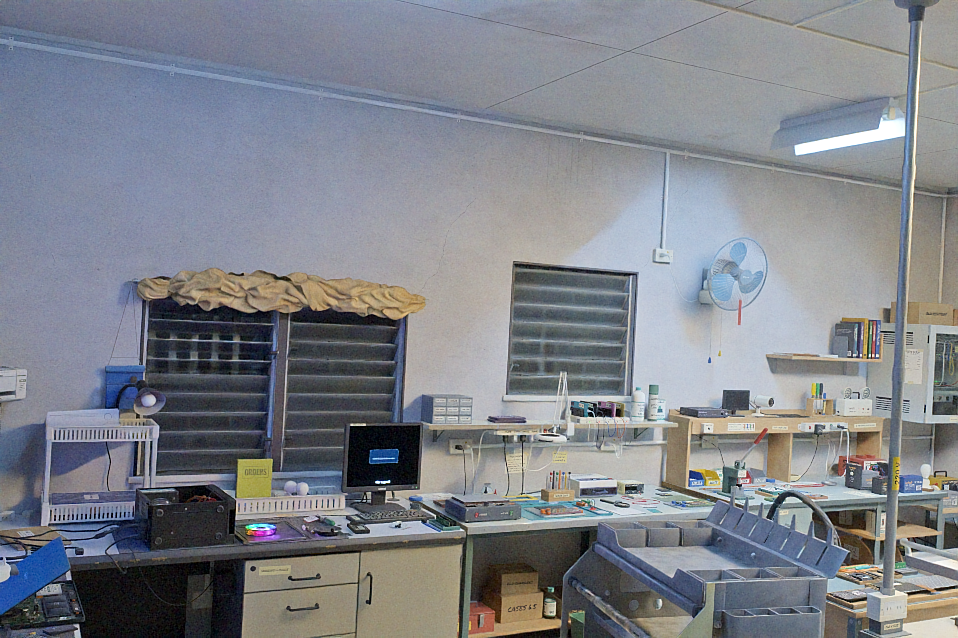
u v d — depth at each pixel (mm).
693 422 4922
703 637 2196
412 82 4102
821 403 5666
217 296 3874
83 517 3503
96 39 3683
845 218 5731
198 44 3678
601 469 4919
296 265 4133
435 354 4457
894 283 5949
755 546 2608
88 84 3723
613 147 4915
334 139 4203
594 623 2820
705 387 5239
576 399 4820
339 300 4137
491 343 4597
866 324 5544
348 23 3308
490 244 4584
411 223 4386
